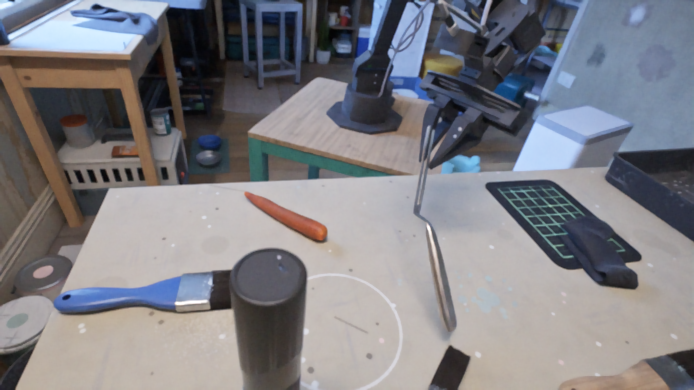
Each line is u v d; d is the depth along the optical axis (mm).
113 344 395
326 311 457
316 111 1025
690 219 652
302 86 3266
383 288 496
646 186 719
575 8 3558
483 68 437
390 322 453
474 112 451
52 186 1463
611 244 622
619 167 767
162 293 433
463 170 2225
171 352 394
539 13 4581
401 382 394
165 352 393
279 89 3150
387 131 962
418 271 528
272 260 231
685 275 581
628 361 444
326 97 1117
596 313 499
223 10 3383
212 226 559
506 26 452
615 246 618
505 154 2606
